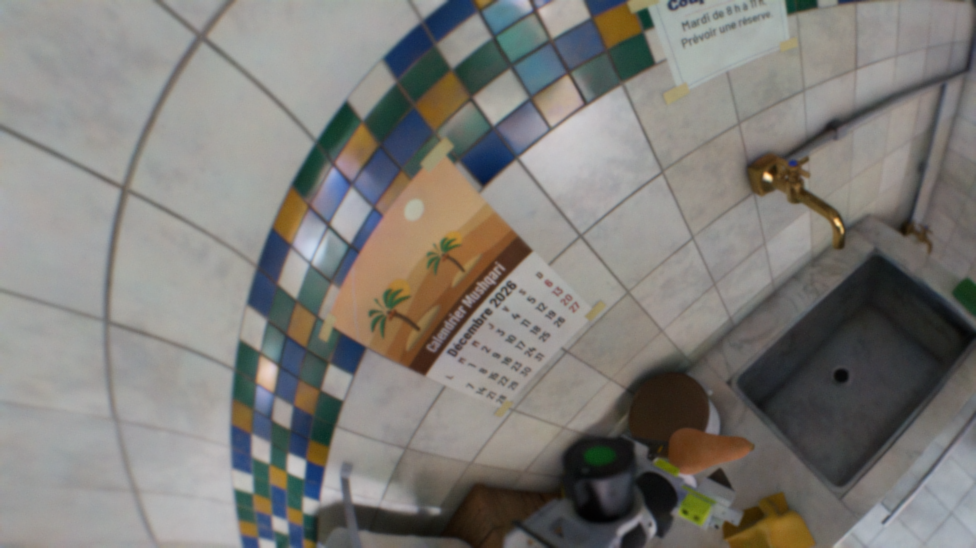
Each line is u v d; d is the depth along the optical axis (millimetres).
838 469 985
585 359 579
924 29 447
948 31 478
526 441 589
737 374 847
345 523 259
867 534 1465
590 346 568
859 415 1023
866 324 1108
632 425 698
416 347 300
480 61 142
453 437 434
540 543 205
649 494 337
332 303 154
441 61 101
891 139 731
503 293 369
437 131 166
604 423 760
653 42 258
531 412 554
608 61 247
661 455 668
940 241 1362
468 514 512
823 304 906
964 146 905
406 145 144
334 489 228
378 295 216
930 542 1410
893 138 733
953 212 1182
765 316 883
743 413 814
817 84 462
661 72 300
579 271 445
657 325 671
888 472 729
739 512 384
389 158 134
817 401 1053
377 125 88
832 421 1029
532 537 207
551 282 419
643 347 686
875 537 1457
